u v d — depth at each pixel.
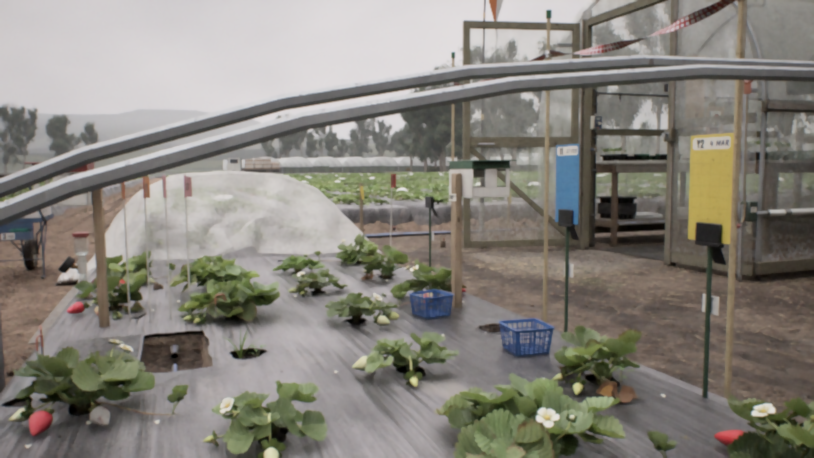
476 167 1.942
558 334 1.695
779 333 2.833
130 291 2.010
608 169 5.995
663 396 1.213
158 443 1.040
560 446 0.888
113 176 0.187
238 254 3.380
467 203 5.571
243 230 4.465
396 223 7.574
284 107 0.241
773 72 0.274
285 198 8.818
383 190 11.485
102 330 1.781
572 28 5.570
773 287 3.912
